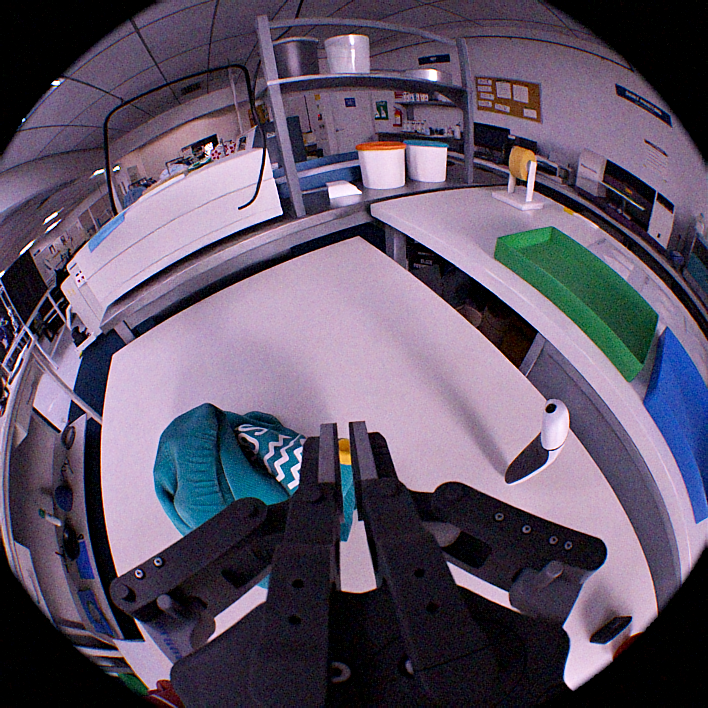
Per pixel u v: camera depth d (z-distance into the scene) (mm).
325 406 351
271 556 60
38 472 635
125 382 424
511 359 964
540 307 314
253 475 198
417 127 2586
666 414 136
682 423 127
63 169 1059
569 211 576
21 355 545
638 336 247
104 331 468
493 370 353
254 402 366
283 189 707
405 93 2340
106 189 6111
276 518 64
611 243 462
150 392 399
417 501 69
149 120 2467
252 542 54
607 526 161
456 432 305
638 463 171
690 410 126
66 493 689
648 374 205
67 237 4493
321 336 433
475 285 1747
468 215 523
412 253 1299
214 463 193
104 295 461
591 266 359
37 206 1401
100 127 1184
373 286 502
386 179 658
